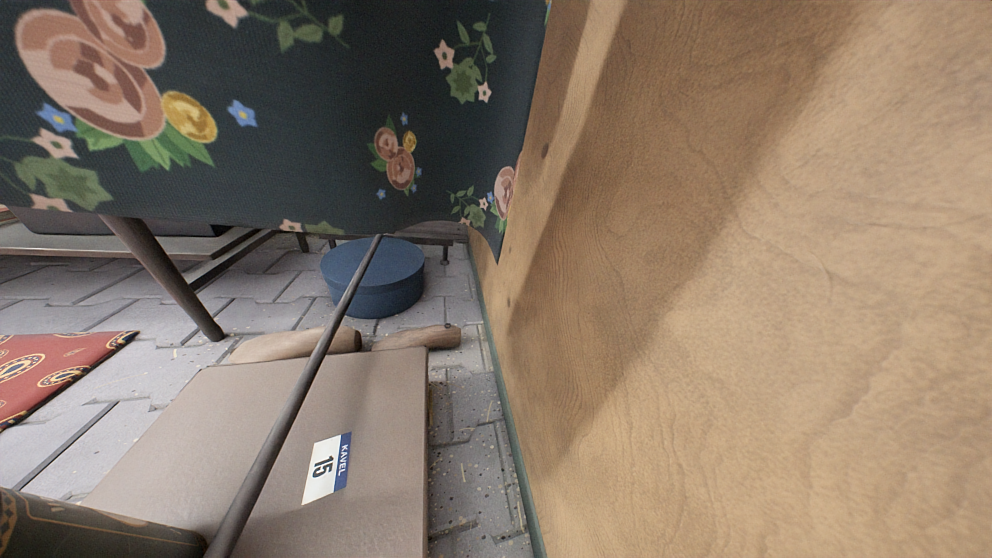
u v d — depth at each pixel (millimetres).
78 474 287
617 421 165
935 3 59
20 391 336
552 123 278
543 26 113
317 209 129
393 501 240
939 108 58
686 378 120
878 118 67
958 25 56
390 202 153
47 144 88
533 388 305
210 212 115
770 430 88
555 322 257
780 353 87
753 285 95
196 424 257
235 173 109
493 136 173
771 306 90
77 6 73
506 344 425
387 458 271
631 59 162
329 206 130
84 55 79
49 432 312
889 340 65
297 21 86
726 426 102
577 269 220
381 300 593
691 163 121
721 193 108
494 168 182
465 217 223
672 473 125
